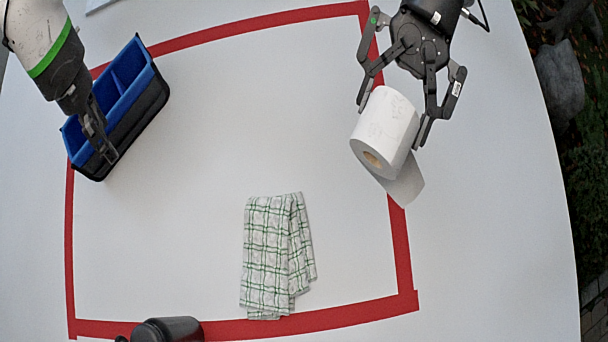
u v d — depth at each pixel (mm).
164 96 765
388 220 715
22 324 663
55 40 369
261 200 701
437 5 348
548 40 1738
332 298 683
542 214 702
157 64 821
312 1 846
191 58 819
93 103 498
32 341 653
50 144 785
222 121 776
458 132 755
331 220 719
